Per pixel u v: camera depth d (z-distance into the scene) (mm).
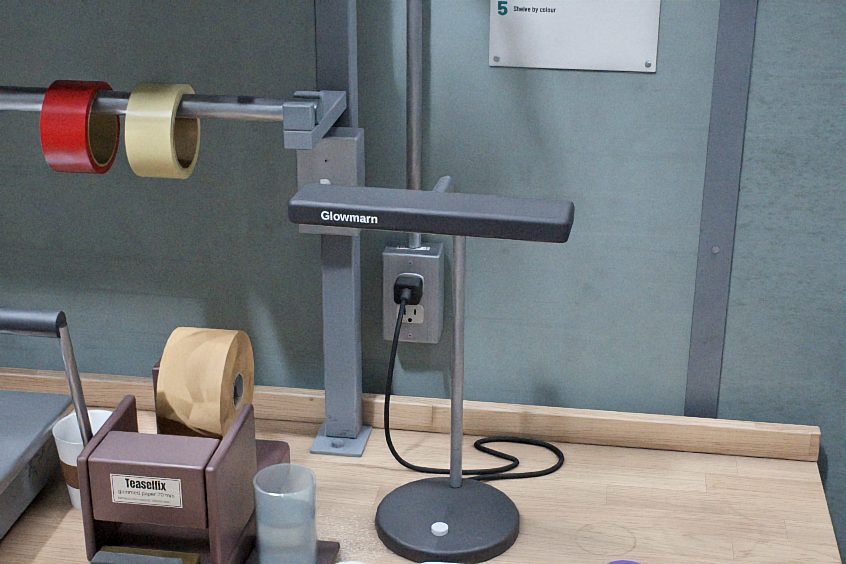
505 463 1598
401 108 1568
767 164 1527
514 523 1442
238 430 1325
